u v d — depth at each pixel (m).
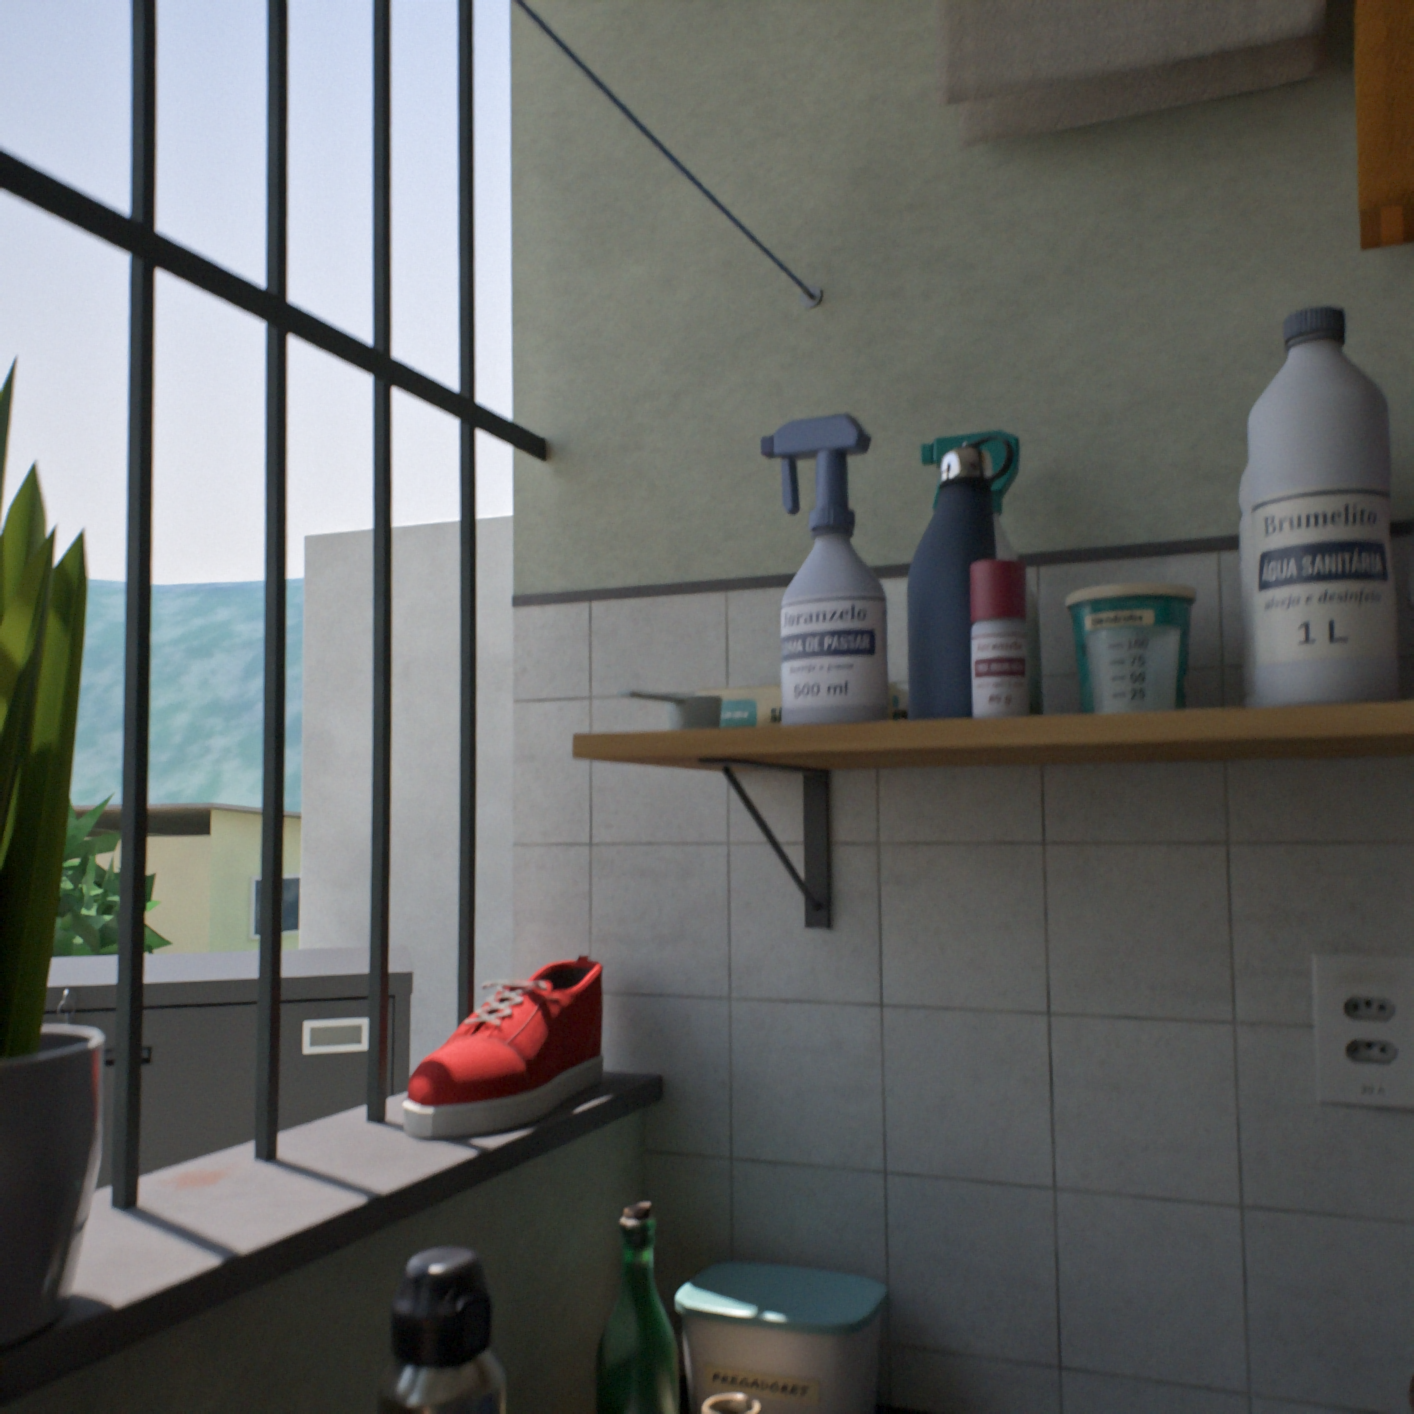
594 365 1.388
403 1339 0.769
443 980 3.101
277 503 1.027
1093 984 1.172
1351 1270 1.088
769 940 1.284
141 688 0.899
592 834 1.360
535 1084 1.116
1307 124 1.149
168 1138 1.887
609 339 1.384
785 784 1.286
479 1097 1.067
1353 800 1.106
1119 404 1.192
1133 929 1.163
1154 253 1.189
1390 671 0.875
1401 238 1.086
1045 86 1.198
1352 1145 1.093
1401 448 1.108
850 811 1.261
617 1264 1.258
